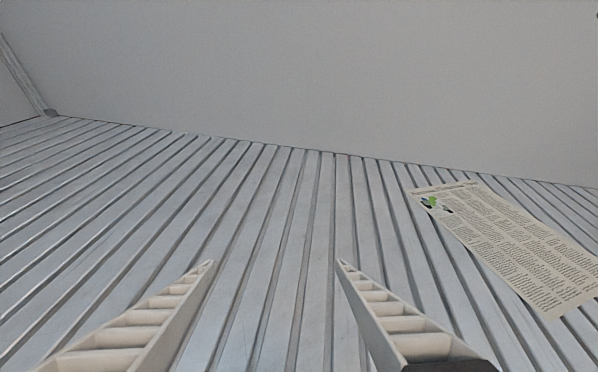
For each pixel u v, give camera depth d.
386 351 0.074
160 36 0.470
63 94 0.581
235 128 0.580
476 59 0.428
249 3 0.418
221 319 0.243
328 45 0.444
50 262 0.278
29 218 0.329
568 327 0.277
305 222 0.374
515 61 0.423
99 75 0.538
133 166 0.458
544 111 0.468
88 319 0.232
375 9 0.402
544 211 0.468
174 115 0.578
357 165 0.546
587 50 0.400
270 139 0.587
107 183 0.408
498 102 0.469
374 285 0.112
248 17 0.432
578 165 0.529
